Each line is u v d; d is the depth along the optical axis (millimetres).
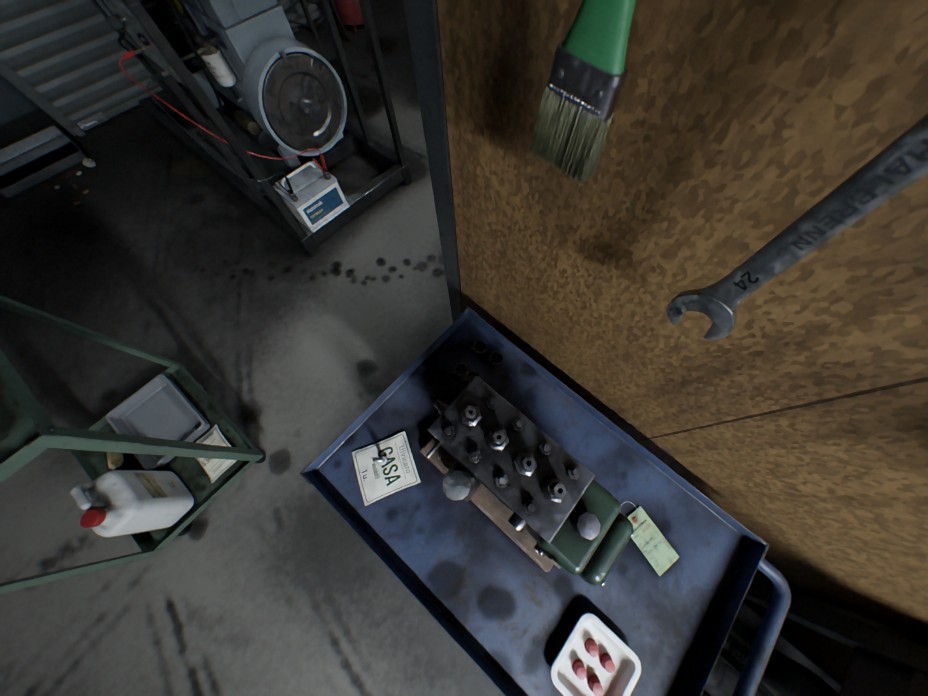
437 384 665
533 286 568
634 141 286
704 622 536
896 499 375
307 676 1103
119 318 1548
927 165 145
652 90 251
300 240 1609
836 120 199
